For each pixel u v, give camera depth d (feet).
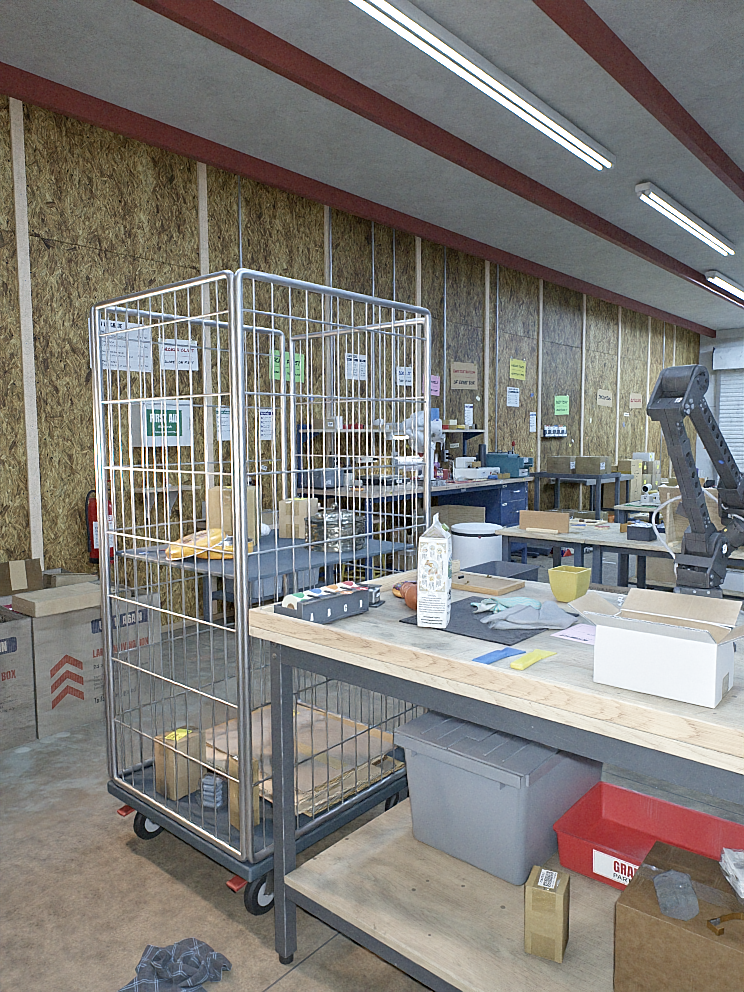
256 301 17.116
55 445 13.591
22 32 10.806
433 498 23.111
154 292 6.258
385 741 7.779
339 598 5.683
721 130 14.453
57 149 13.320
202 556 6.753
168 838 7.597
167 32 10.828
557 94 12.878
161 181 15.006
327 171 16.584
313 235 18.427
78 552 14.054
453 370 23.558
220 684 12.281
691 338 42.229
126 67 11.850
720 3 10.173
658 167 16.449
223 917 6.347
